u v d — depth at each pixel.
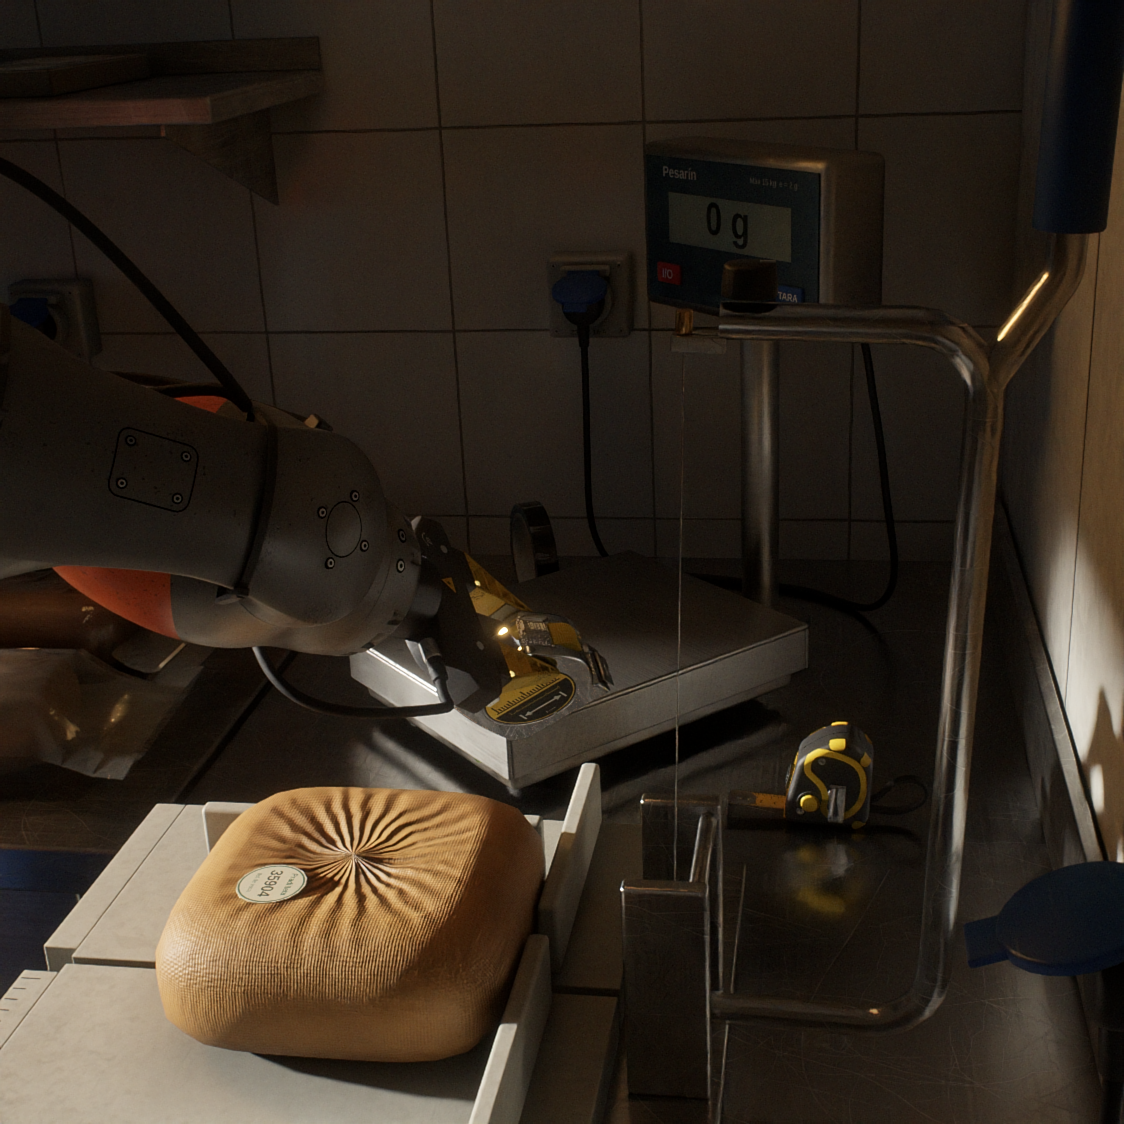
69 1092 0.832
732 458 1.629
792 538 1.649
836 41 1.471
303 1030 0.816
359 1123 0.800
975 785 1.192
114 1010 0.896
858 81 1.480
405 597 0.901
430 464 1.683
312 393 1.676
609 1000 0.885
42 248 1.666
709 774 1.226
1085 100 0.674
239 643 0.830
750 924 1.035
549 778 1.231
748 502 1.399
